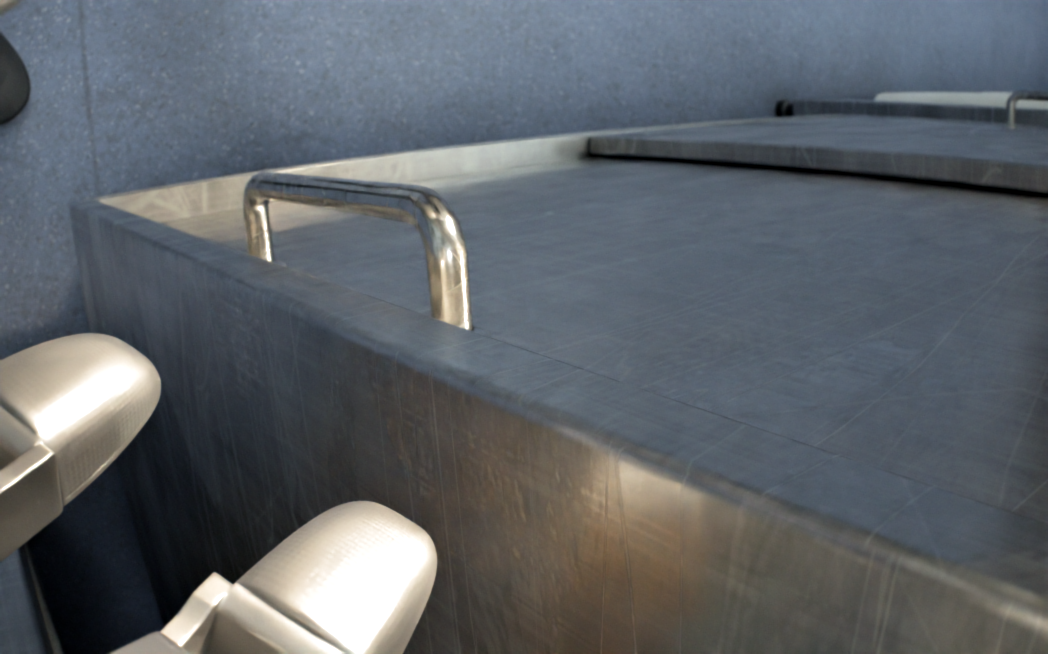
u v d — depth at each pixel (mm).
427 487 166
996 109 968
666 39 1095
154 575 601
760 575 98
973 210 432
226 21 744
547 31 974
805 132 762
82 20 660
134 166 720
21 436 108
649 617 117
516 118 971
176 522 435
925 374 196
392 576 111
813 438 166
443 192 609
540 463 132
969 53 1698
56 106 663
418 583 115
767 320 250
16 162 651
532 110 983
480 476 148
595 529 124
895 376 196
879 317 245
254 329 235
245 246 441
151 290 348
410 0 857
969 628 75
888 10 1442
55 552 731
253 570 105
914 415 172
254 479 272
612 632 126
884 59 1456
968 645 75
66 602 744
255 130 786
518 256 365
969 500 90
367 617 104
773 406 185
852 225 398
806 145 616
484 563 154
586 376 142
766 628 99
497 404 139
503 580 150
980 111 988
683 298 281
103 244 442
